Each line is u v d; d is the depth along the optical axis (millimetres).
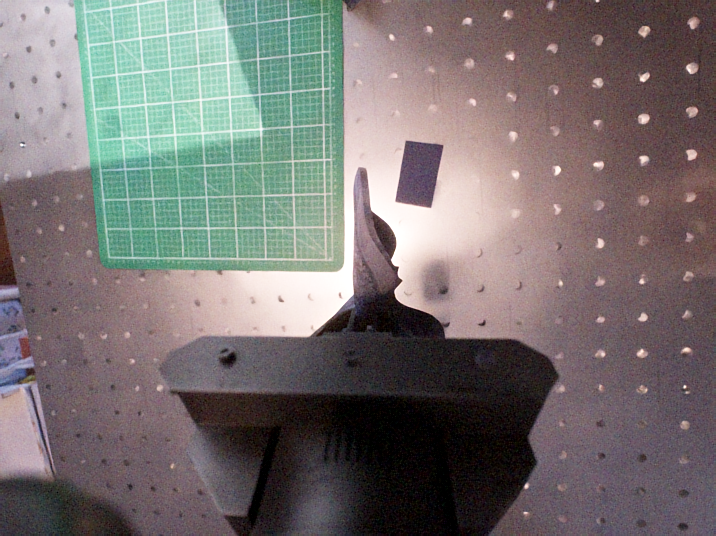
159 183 529
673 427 435
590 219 423
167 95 508
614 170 411
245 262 518
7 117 571
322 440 89
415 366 89
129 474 618
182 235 532
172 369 91
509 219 441
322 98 465
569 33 402
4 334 1078
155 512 620
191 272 543
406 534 73
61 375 619
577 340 443
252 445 104
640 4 386
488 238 449
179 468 594
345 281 494
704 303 411
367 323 156
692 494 440
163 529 619
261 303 524
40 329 615
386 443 89
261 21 467
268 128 484
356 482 79
